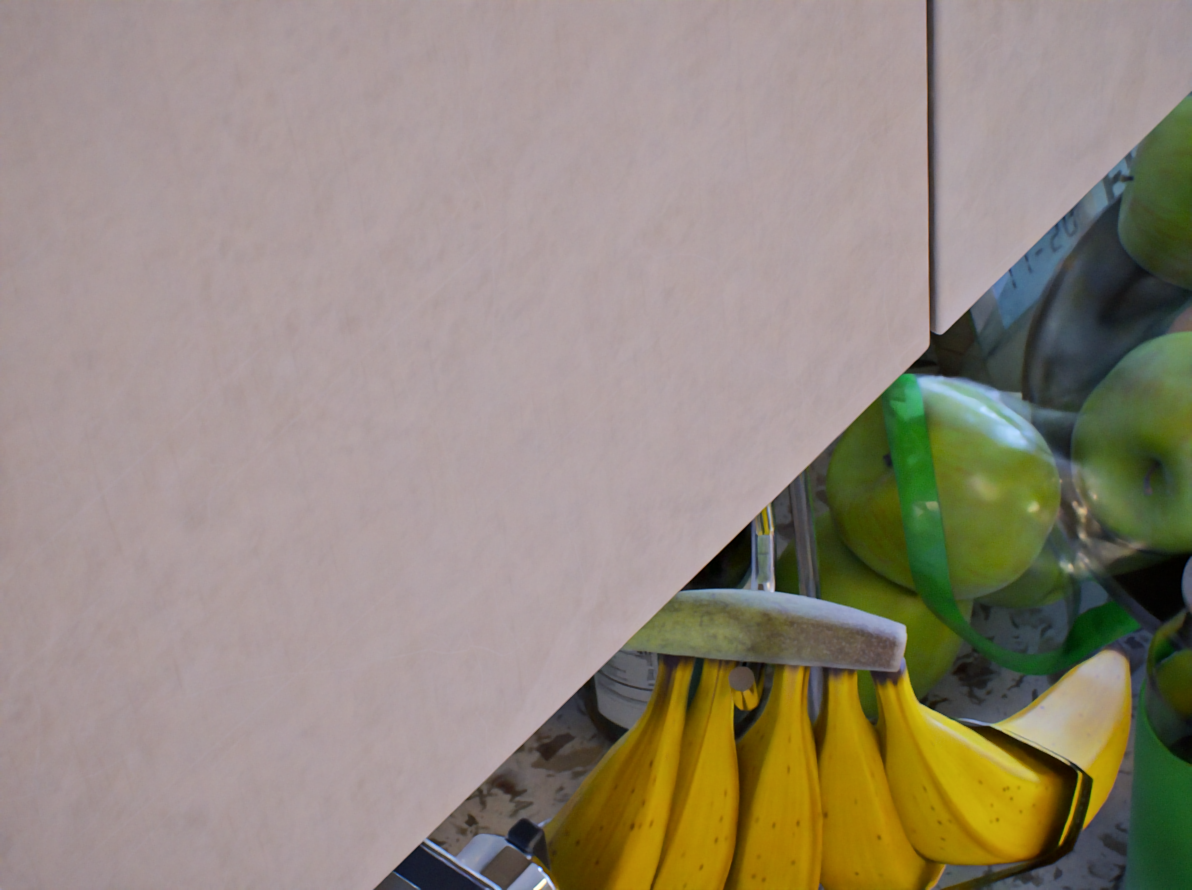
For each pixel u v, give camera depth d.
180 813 0.541
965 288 0.680
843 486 1.199
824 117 0.601
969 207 0.665
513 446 0.569
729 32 0.562
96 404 0.474
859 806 0.950
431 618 0.575
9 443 0.463
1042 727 1.031
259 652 0.537
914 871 0.990
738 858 0.956
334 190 0.495
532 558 0.592
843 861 0.968
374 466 0.538
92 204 0.453
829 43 0.590
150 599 0.507
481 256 0.534
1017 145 0.669
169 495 0.498
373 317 0.519
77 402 0.471
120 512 0.491
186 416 0.492
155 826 0.537
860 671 1.219
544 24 0.518
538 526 0.589
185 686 0.525
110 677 0.508
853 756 0.943
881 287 0.651
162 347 0.480
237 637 0.530
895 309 0.660
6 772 0.498
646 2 0.538
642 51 0.544
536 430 0.573
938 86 0.632
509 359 0.556
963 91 0.639
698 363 0.607
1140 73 0.699
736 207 0.592
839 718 0.938
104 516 0.488
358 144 0.495
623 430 0.597
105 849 0.529
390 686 0.574
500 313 0.547
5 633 0.482
